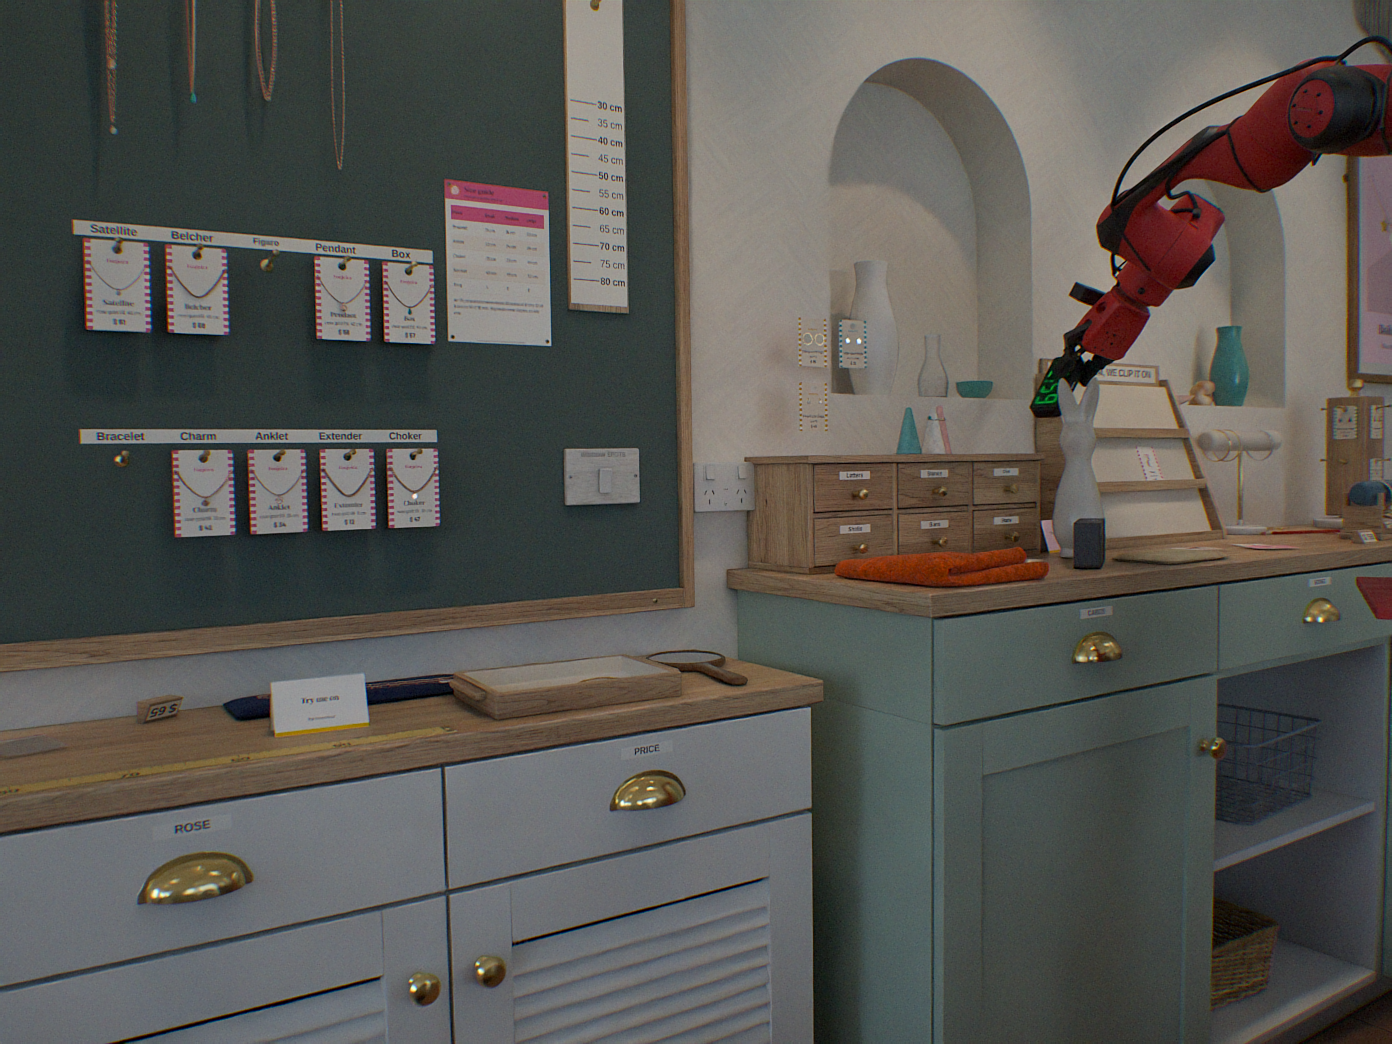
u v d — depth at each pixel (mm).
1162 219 1677
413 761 1151
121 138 1240
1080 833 1543
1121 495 2100
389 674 1454
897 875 1457
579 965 1272
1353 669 2079
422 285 1407
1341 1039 1999
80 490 1230
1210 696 1690
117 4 1232
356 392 1395
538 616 1528
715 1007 1378
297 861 1089
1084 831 1548
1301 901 2179
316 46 1353
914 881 1430
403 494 1403
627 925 1309
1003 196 2141
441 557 1462
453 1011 1185
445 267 1452
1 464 1188
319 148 1359
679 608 1694
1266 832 1897
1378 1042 1983
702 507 1680
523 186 1508
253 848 1066
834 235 2014
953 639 1382
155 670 1300
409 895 1153
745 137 1732
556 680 1427
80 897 985
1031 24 2079
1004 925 1464
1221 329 2556
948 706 1382
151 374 1266
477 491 1487
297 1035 1104
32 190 1194
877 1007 1500
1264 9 2504
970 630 1398
